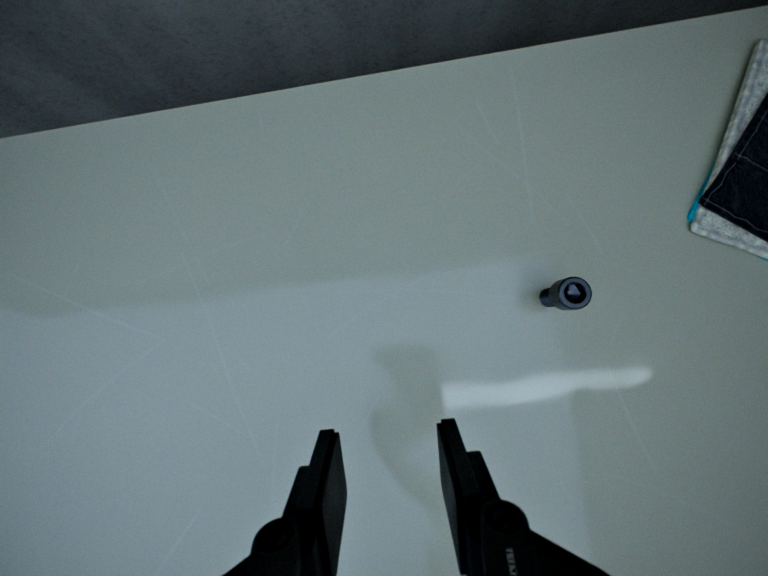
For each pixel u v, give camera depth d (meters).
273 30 0.565
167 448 0.377
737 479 0.341
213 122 0.414
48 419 0.389
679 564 0.336
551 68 0.396
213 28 0.549
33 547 0.375
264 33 0.568
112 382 0.389
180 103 0.709
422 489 0.357
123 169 0.415
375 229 0.389
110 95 0.667
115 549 0.369
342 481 0.132
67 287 0.404
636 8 0.599
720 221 0.360
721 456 0.344
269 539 0.092
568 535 0.345
